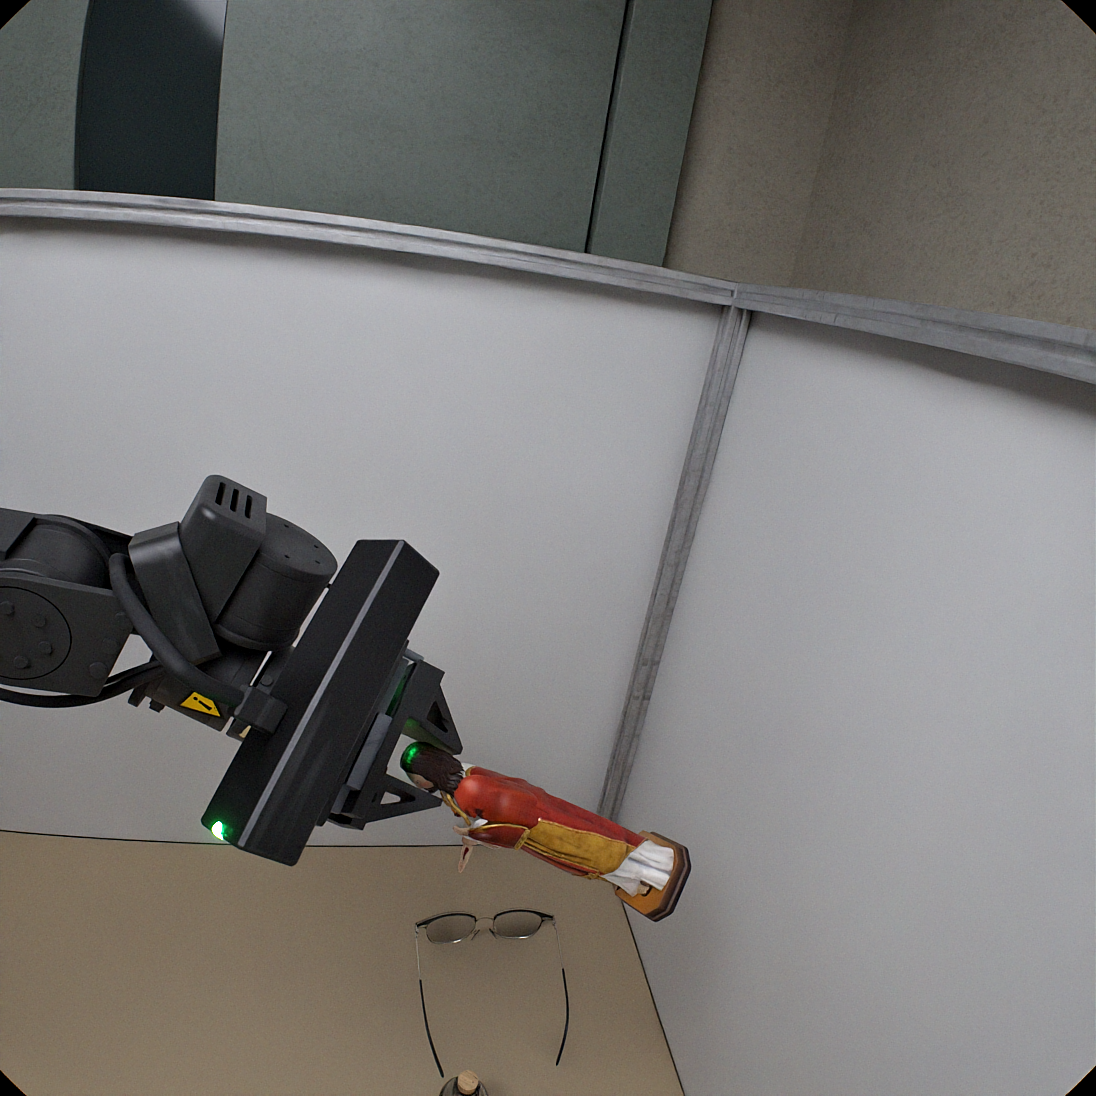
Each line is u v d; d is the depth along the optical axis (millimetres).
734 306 527
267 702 220
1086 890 227
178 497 535
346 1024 546
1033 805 259
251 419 520
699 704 580
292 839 215
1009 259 390
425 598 263
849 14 546
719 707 545
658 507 618
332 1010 555
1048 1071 219
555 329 532
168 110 485
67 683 277
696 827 566
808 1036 383
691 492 595
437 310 510
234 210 438
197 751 645
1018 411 283
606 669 689
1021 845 262
